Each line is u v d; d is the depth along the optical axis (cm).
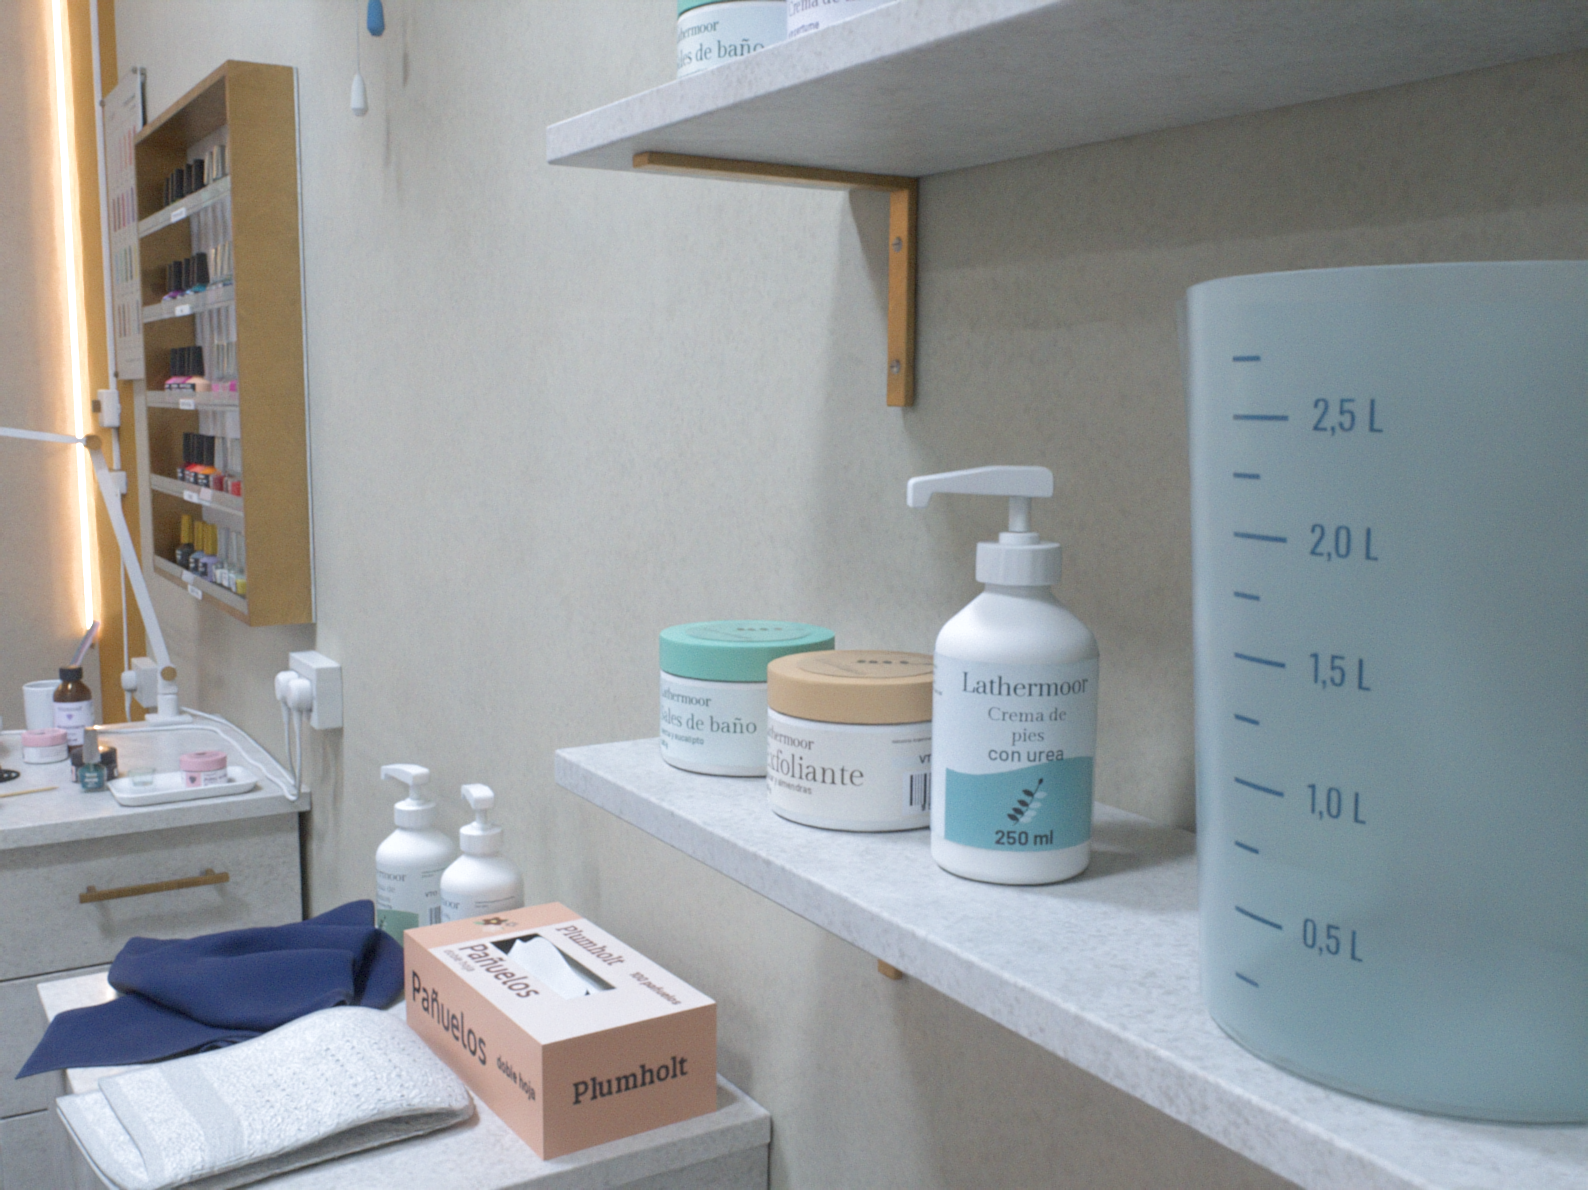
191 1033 105.4
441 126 134.0
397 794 157.5
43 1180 178.0
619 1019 91.6
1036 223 69.6
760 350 90.8
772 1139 95.8
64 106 320.8
